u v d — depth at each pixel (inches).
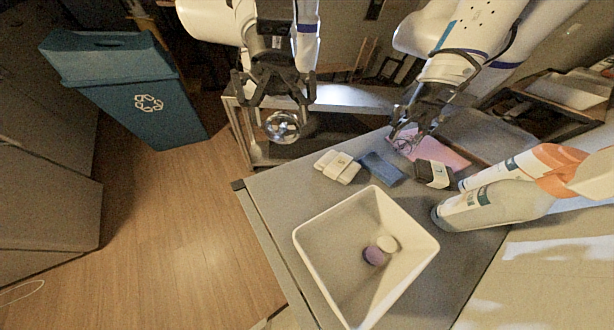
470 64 11.72
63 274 31.80
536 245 10.27
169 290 32.07
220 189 47.94
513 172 11.50
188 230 39.62
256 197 12.21
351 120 81.54
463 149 18.24
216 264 35.76
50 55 28.64
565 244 9.18
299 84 36.00
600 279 6.83
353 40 88.76
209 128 65.27
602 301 6.19
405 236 10.25
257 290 33.65
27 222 25.58
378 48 103.10
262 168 54.72
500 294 8.77
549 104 23.79
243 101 9.64
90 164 44.28
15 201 25.47
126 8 121.67
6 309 28.03
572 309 6.49
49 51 28.33
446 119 15.05
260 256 37.77
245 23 8.90
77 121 47.42
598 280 6.84
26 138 32.68
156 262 34.75
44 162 32.18
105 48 33.81
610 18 54.54
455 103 11.49
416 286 9.61
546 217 12.00
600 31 56.64
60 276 31.56
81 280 31.54
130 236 37.36
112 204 41.55
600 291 6.48
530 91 25.72
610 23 54.86
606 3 54.09
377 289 8.04
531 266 9.18
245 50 25.34
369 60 107.54
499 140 21.40
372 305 7.11
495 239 12.23
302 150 49.95
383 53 109.10
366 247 10.40
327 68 84.48
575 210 10.99
